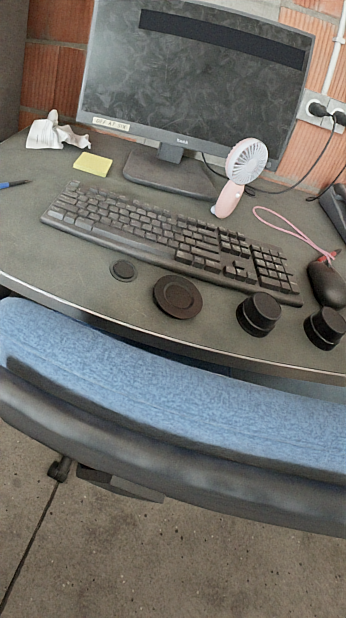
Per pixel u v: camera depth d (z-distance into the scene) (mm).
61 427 80
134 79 524
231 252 324
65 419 83
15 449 459
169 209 453
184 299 262
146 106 529
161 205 465
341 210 379
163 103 513
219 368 364
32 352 108
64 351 103
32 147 649
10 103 840
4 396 93
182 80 484
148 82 514
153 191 510
